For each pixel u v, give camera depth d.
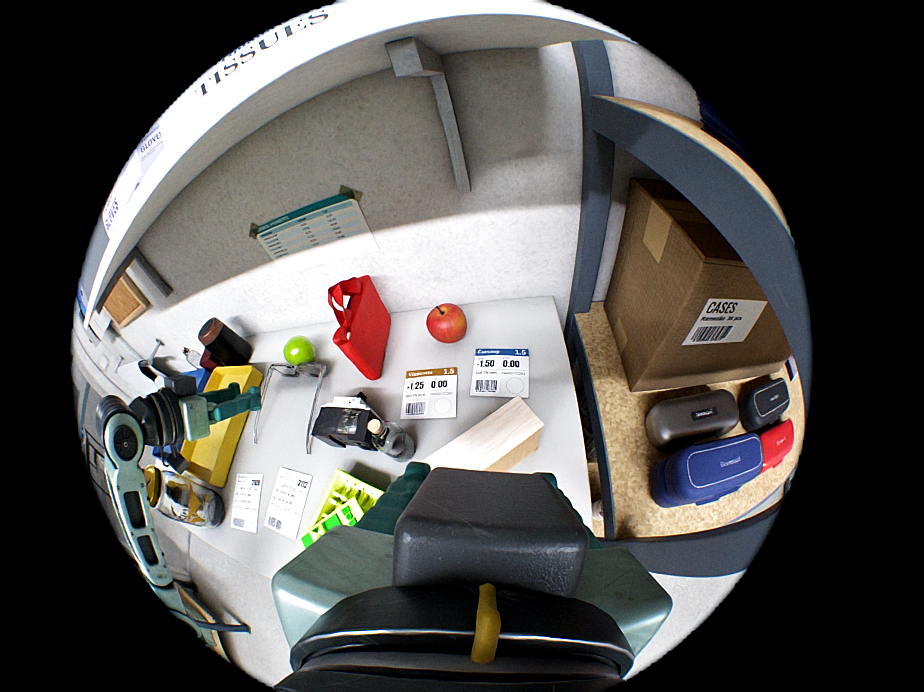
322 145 0.285
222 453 0.412
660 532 0.248
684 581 0.632
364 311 0.419
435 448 0.374
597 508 0.525
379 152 0.298
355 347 0.384
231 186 0.316
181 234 0.374
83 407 1.803
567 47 0.153
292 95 0.139
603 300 0.474
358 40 0.062
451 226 0.389
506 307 0.490
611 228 0.356
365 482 0.351
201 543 1.191
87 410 1.973
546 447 0.339
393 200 0.357
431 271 0.463
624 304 0.366
